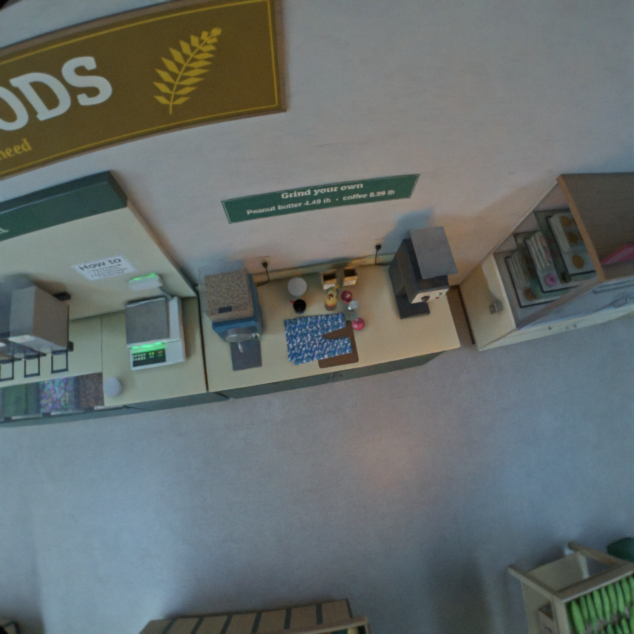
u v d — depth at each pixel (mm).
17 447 2912
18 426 2826
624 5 862
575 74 1134
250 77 1013
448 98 1229
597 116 1364
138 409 2734
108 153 1171
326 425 3087
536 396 3181
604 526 2826
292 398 3144
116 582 2626
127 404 2400
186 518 2828
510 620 2600
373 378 3207
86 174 1233
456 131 1410
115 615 2538
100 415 2777
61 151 1077
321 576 2725
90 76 858
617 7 870
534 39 987
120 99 964
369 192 1745
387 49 1002
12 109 863
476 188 1852
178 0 734
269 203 1688
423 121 1335
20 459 2882
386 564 2761
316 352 2333
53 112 925
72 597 2556
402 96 1200
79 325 2336
